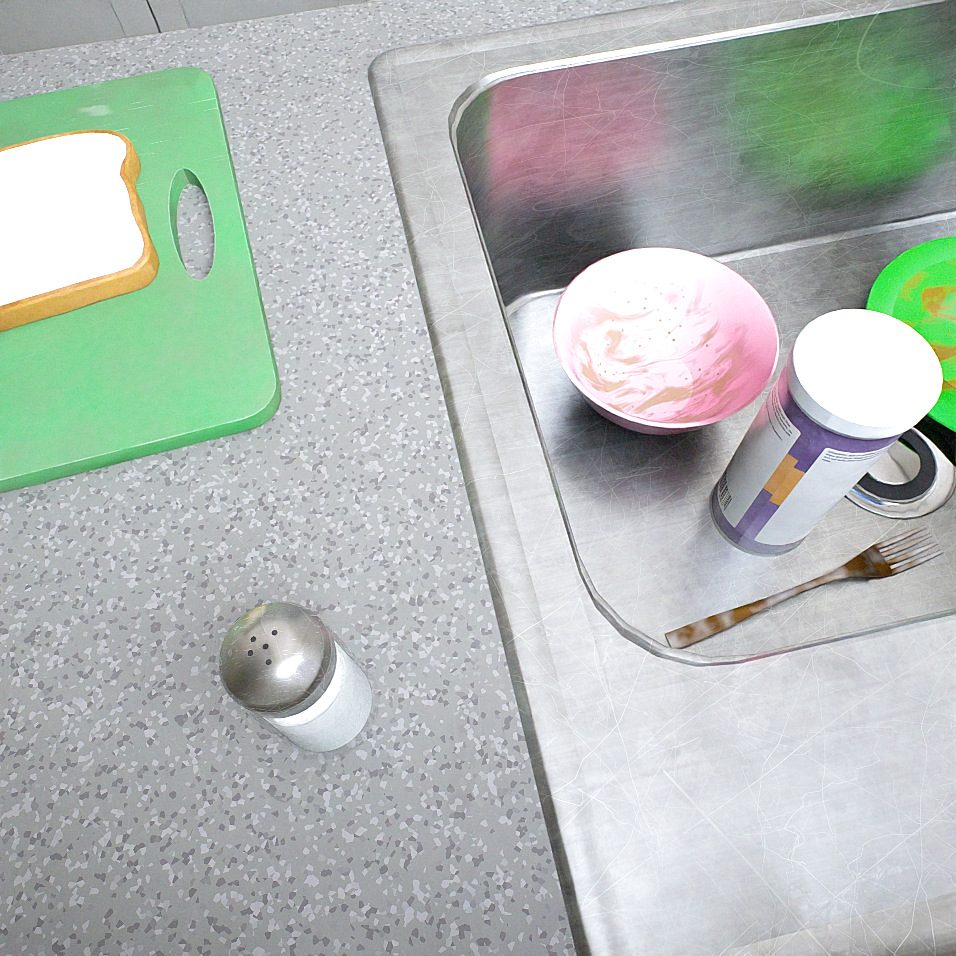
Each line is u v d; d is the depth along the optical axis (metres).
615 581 0.517
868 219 0.647
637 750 0.285
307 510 0.336
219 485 0.342
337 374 0.369
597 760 0.284
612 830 0.273
